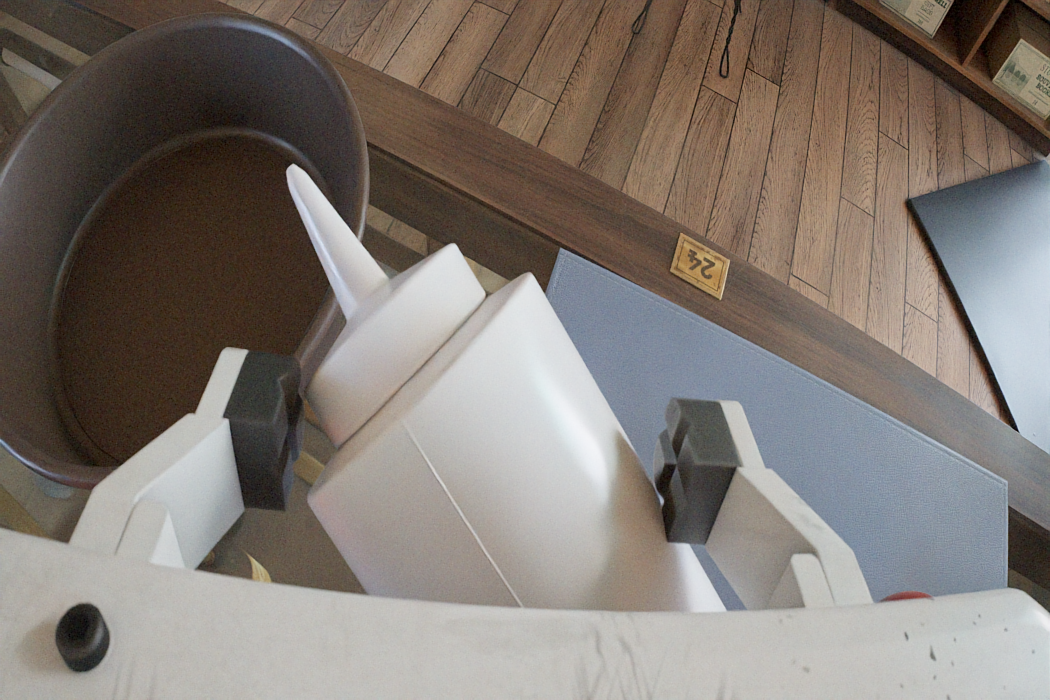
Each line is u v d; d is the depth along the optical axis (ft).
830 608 0.256
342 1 6.384
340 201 1.044
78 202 0.991
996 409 5.234
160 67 1.003
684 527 0.374
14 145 0.843
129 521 0.253
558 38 6.437
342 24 6.238
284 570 3.595
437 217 1.202
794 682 0.223
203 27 0.983
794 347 1.067
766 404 1.006
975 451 1.022
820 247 5.721
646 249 1.113
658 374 1.008
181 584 0.215
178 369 0.931
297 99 1.035
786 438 0.986
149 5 1.260
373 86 1.204
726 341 1.045
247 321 0.977
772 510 0.329
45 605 0.191
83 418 0.879
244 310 0.984
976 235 6.010
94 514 0.251
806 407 1.012
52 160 0.918
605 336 1.025
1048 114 6.601
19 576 0.195
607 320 1.037
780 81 6.603
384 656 0.210
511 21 6.473
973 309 5.589
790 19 7.112
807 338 1.077
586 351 1.011
